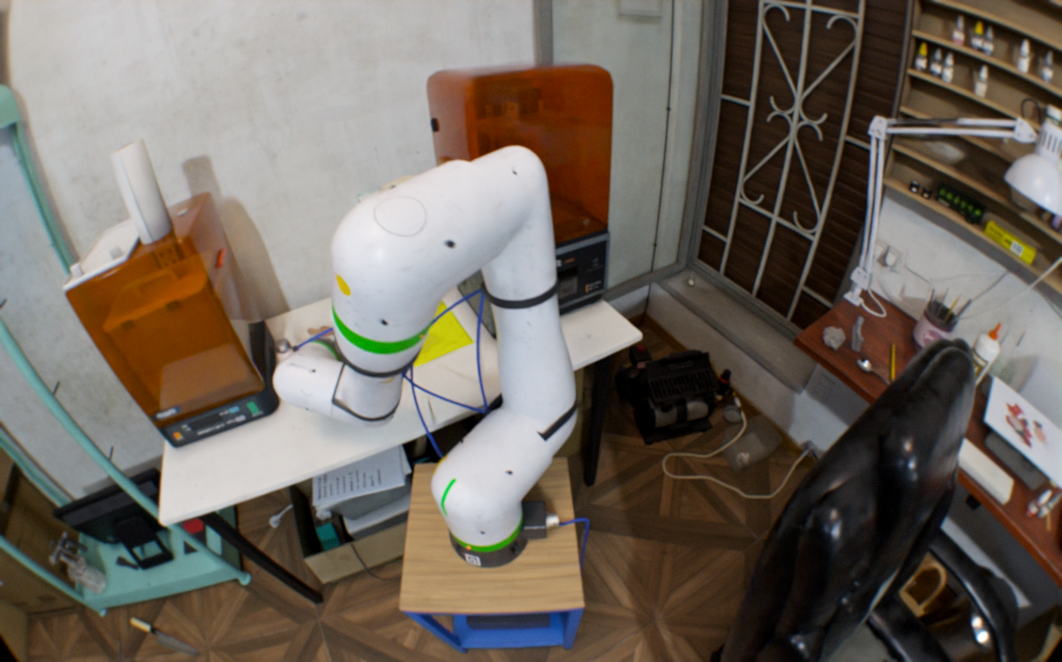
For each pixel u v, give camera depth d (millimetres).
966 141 627
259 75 847
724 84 1492
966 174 652
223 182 935
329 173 1086
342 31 895
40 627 600
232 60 788
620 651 988
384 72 1012
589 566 1227
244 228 1030
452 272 412
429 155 1209
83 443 599
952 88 572
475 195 423
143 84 682
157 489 956
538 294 568
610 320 1097
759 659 374
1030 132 391
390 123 1099
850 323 915
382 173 1166
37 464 848
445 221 394
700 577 1152
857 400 1159
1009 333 633
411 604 632
